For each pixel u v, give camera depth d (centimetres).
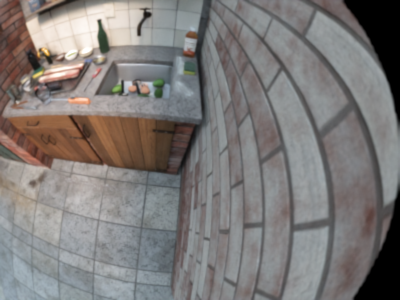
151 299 100.8
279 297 10.7
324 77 9.6
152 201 140.3
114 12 66.9
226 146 47.0
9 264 89.1
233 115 42.1
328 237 7.9
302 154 15.5
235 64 39.2
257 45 25.1
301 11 8.0
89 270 108.9
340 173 8.3
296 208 15.2
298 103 16.0
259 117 28.1
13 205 124.0
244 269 23.2
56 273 101.3
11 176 138.3
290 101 17.9
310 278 7.5
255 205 26.5
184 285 64.6
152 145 98.0
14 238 107.2
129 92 99.3
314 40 8.7
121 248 121.2
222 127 51.3
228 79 45.9
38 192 135.2
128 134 88.6
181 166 155.1
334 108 9.0
